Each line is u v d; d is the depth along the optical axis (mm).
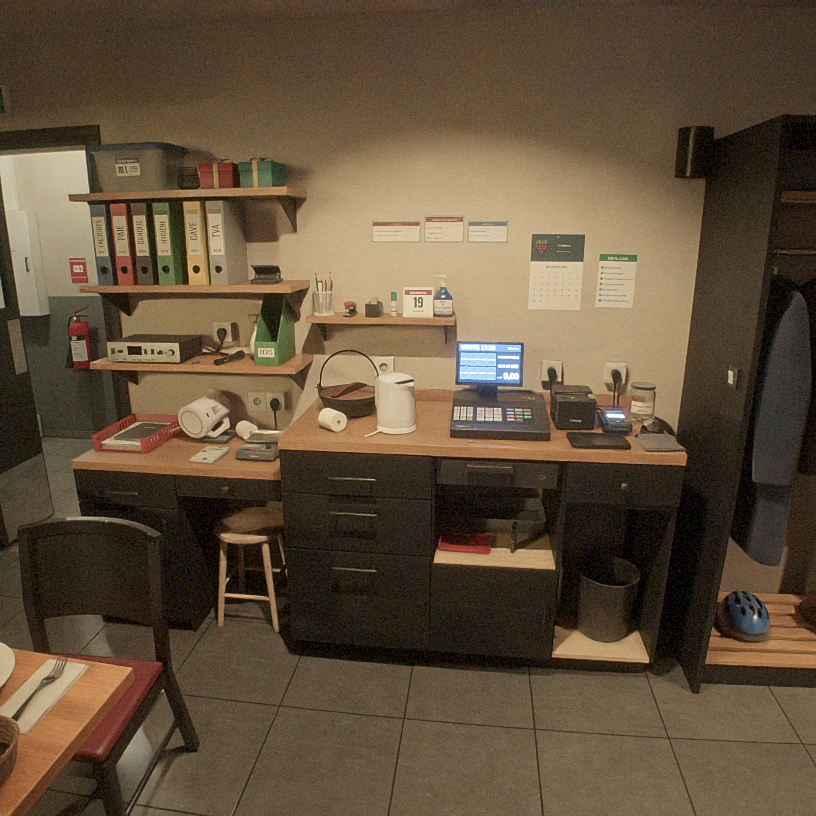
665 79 2180
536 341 2511
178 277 2383
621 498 2047
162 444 2589
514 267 2440
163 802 1769
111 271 2377
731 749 1945
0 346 3154
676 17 2117
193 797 1790
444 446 2075
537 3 2133
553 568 2174
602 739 2009
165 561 2473
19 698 1178
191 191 2248
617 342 2471
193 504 2528
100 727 1474
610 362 2472
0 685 1182
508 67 2237
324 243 2508
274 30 2300
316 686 2269
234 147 2444
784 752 1920
